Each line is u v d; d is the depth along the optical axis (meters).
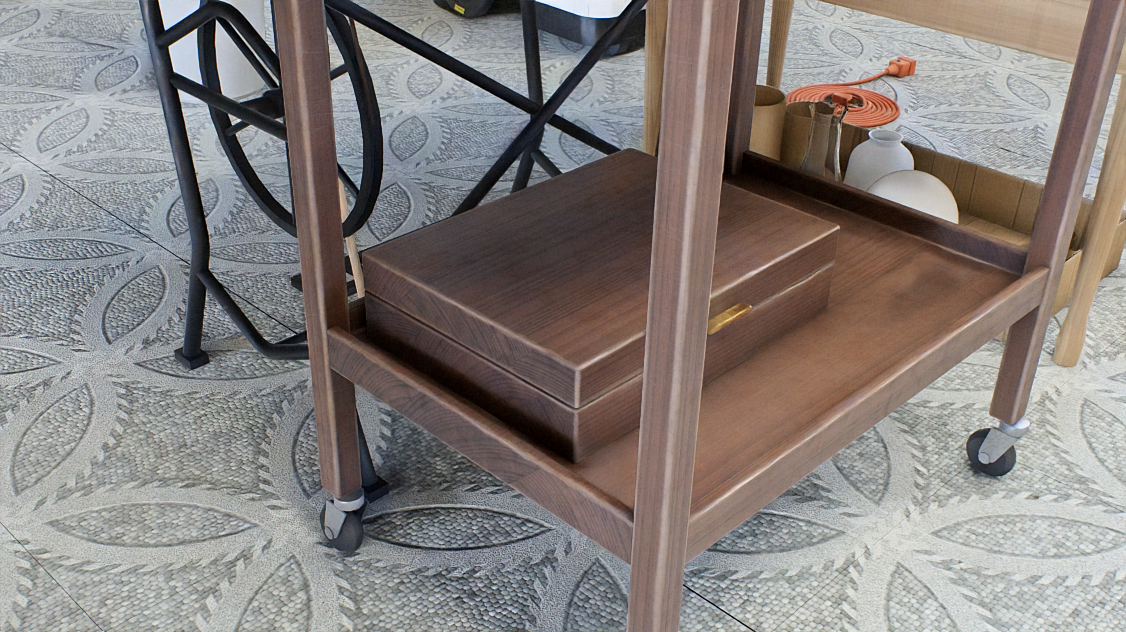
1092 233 1.560
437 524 1.337
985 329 1.209
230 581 1.253
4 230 1.926
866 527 1.352
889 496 1.401
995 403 1.383
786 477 1.002
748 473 0.961
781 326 1.187
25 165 2.145
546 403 1.006
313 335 1.149
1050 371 1.644
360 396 1.549
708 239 0.774
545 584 1.259
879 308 1.253
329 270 1.110
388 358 1.094
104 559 1.277
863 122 2.413
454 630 1.200
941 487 1.423
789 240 1.169
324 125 1.044
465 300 1.052
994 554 1.319
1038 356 1.349
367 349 1.106
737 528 1.344
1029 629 1.223
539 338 1.001
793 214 1.221
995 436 1.399
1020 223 1.999
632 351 1.009
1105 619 1.239
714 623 1.217
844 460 1.458
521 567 1.281
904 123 2.436
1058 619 1.237
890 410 1.110
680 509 0.882
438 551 1.299
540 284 1.081
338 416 1.188
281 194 2.071
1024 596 1.264
